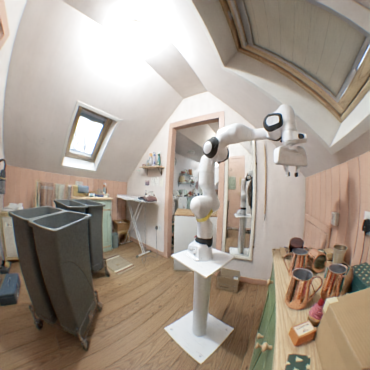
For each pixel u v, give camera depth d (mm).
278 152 540
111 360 358
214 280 1611
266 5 396
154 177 2501
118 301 991
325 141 588
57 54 674
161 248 2268
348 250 373
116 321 738
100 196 2035
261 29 580
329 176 719
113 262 1687
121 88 1545
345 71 305
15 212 331
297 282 292
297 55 531
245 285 1452
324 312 143
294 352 124
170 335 737
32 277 298
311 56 448
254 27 605
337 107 498
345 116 458
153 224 2411
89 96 1304
